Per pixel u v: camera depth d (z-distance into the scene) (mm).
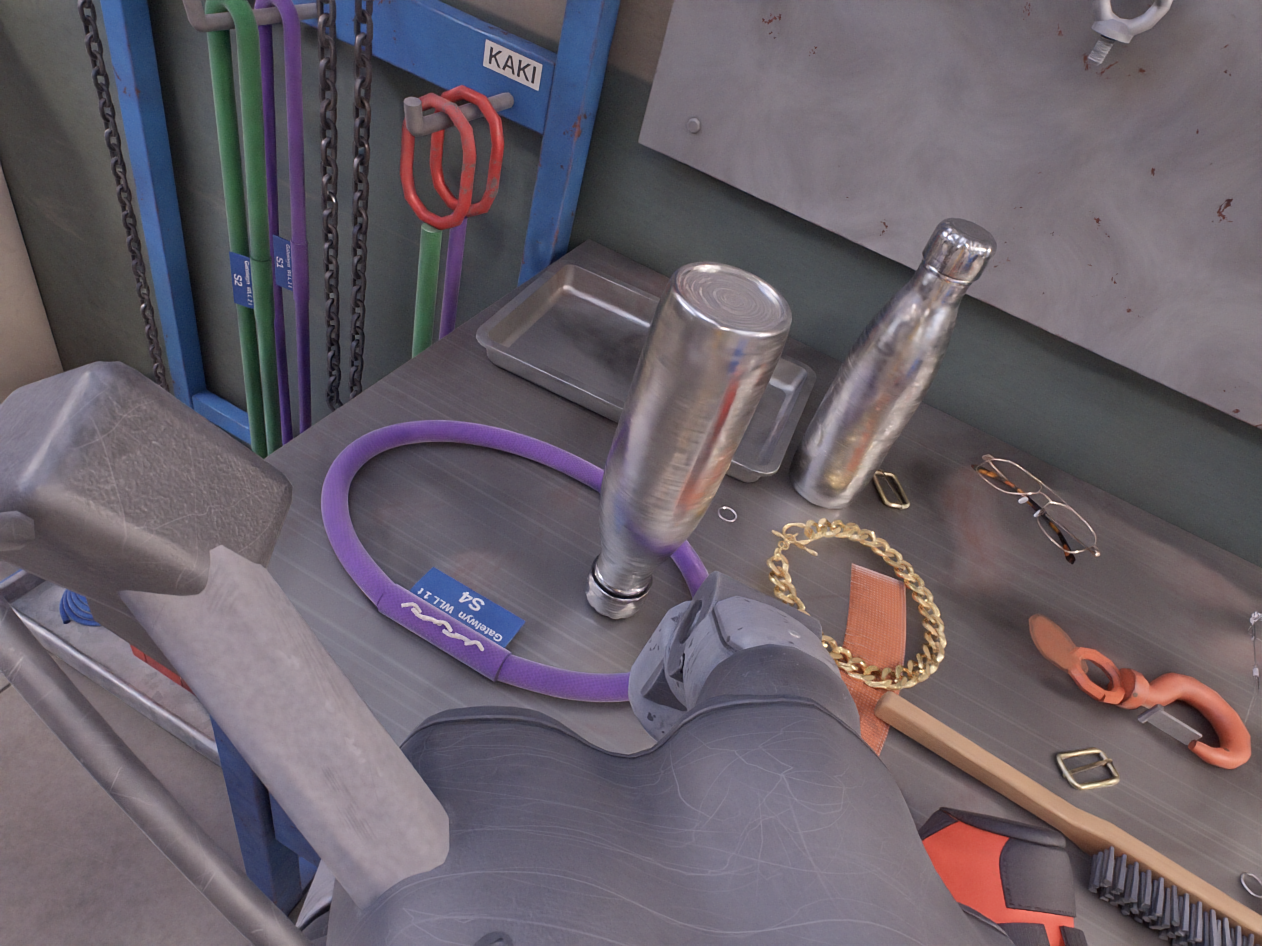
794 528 682
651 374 415
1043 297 747
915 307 585
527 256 952
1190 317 704
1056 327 757
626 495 466
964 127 699
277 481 90
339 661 489
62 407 73
